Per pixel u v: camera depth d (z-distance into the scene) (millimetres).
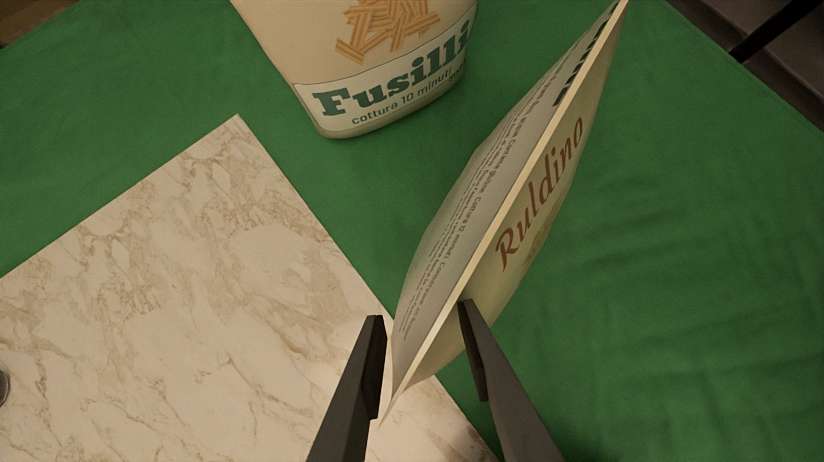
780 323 278
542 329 285
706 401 269
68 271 310
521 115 131
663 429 266
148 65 356
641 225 300
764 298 283
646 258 294
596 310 286
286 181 320
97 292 305
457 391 278
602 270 293
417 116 331
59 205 327
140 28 366
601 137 318
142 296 302
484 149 156
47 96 353
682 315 283
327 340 288
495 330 286
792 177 303
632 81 329
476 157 167
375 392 78
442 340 107
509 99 330
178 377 287
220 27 362
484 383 75
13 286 309
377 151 325
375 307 292
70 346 296
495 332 286
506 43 343
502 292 137
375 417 76
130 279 306
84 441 279
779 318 279
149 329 296
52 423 283
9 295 308
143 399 284
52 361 294
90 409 284
